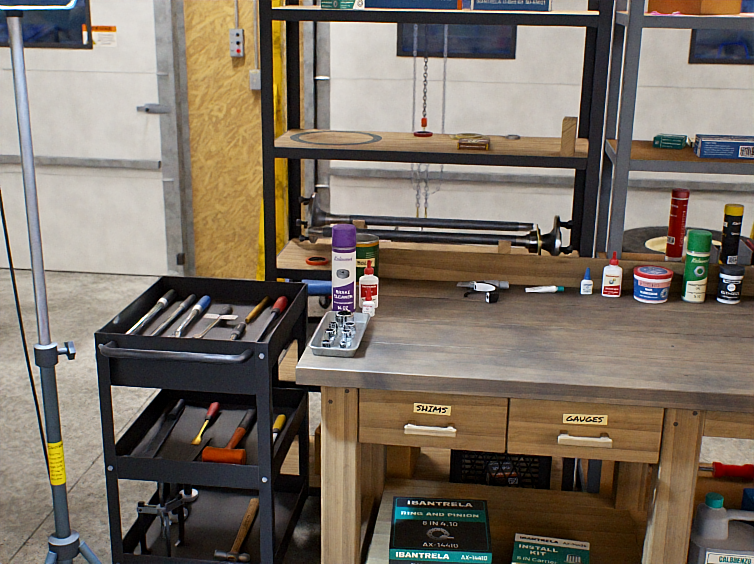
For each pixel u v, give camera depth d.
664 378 2.197
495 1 2.854
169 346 2.470
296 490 3.133
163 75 5.443
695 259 2.689
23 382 4.302
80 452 3.676
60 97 5.586
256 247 5.764
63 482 2.100
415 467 3.351
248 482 2.559
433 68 5.275
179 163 5.585
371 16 2.736
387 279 2.897
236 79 5.479
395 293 2.768
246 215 5.712
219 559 2.752
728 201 5.291
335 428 2.321
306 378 2.237
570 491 3.049
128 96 5.534
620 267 2.757
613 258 2.743
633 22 2.650
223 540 2.864
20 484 3.438
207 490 3.143
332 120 5.429
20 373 4.399
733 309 2.674
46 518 3.232
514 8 2.854
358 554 2.472
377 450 2.995
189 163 5.656
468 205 5.476
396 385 2.214
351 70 5.333
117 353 2.395
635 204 5.358
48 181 5.749
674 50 5.093
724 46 9.704
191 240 5.797
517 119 5.300
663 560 2.317
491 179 5.376
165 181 5.639
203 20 5.403
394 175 5.437
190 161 5.652
